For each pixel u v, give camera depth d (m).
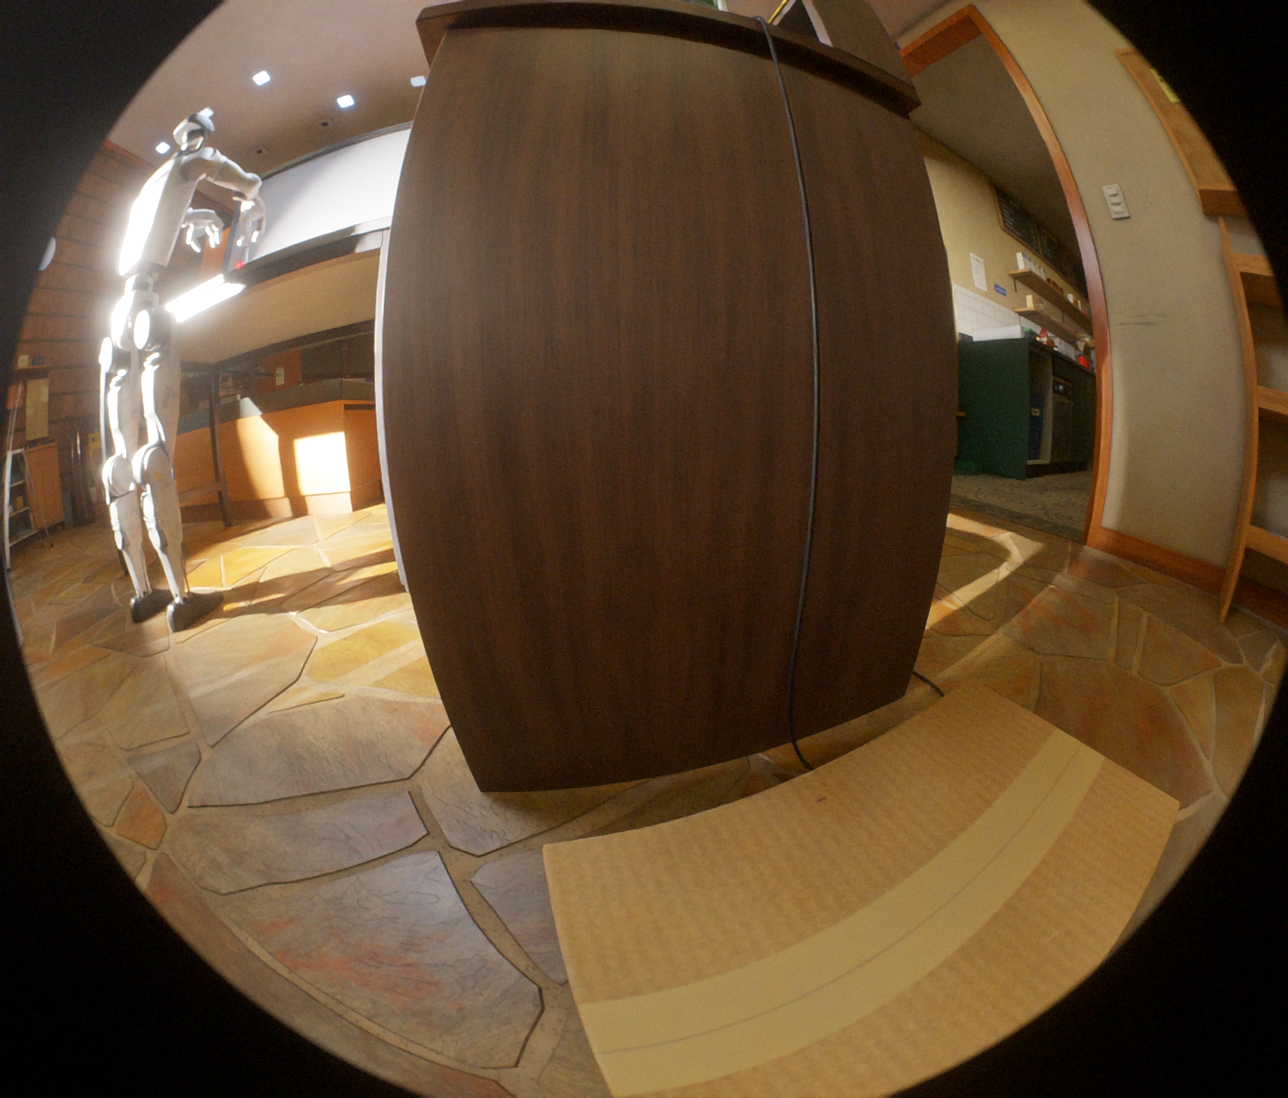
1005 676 0.384
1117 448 0.622
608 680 0.300
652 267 0.248
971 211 2.034
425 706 0.414
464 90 0.180
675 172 0.235
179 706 0.223
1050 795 0.091
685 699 0.320
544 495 0.261
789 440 0.294
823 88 0.237
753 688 0.336
